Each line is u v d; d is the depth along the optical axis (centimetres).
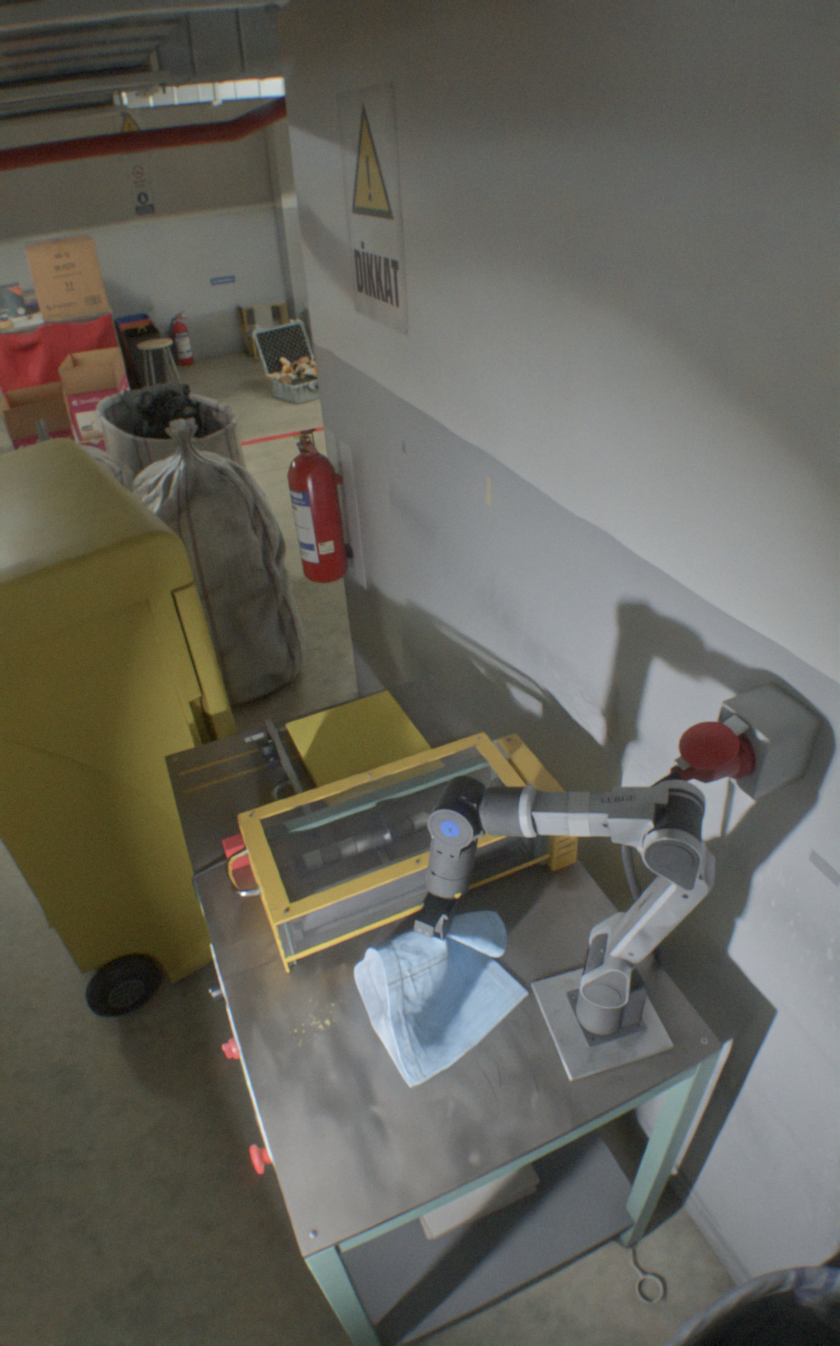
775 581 91.0
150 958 209.1
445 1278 138.9
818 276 73.0
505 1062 105.4
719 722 91.0
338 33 157.6
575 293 110.7
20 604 140.9
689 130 81.5
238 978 118.1
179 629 163.5
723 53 73.5
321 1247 87.0
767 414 84.8
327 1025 111.2
